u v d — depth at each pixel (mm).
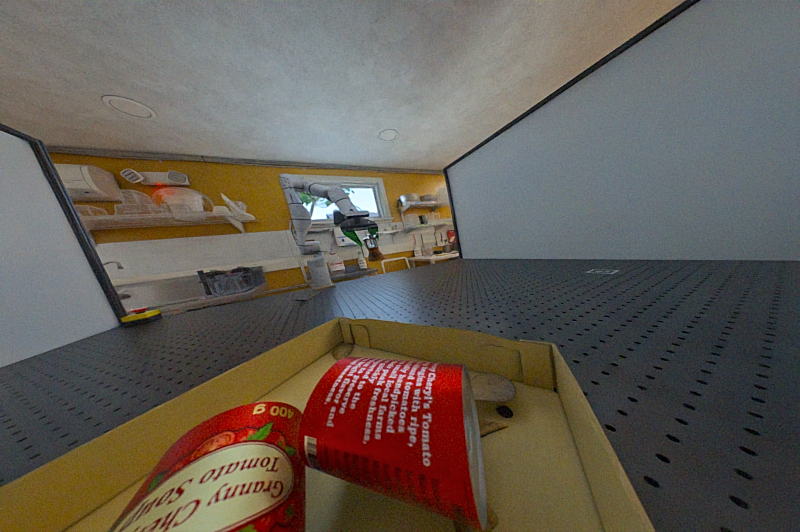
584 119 719
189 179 1593
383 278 1048
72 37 740
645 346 236
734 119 485
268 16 756
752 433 137
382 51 948
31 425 242
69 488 133
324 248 2078
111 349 489
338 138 1611
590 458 114
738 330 242
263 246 1835
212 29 773
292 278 1958
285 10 744
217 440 111
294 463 113
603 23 957
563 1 839
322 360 299
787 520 96
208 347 416
